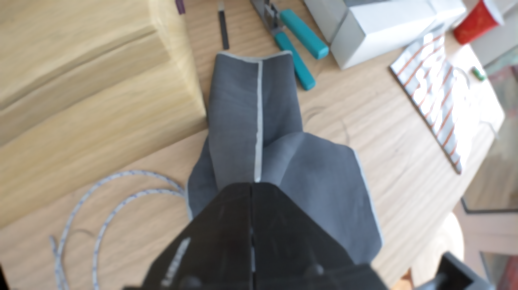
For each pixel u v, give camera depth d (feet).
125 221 0.493
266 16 0.795
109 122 0.333
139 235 0.497
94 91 0.249
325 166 0.707
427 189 0.859
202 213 0.248
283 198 0.318
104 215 0.472
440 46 1.113
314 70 0.864
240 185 0.343
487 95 1.310
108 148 0.401
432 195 0.859
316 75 0.859
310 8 0.901
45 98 0.185
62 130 0.253
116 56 0.232
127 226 0.491
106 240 0.452
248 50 0.801
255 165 0.414
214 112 0.579
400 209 0.788
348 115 0.846
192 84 0.478
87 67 0.209
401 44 1.009
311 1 0.873
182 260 0.166
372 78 0.950
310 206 0.656
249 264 0.179
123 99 0.311
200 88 0.659
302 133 0.649
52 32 0.172
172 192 0.560
